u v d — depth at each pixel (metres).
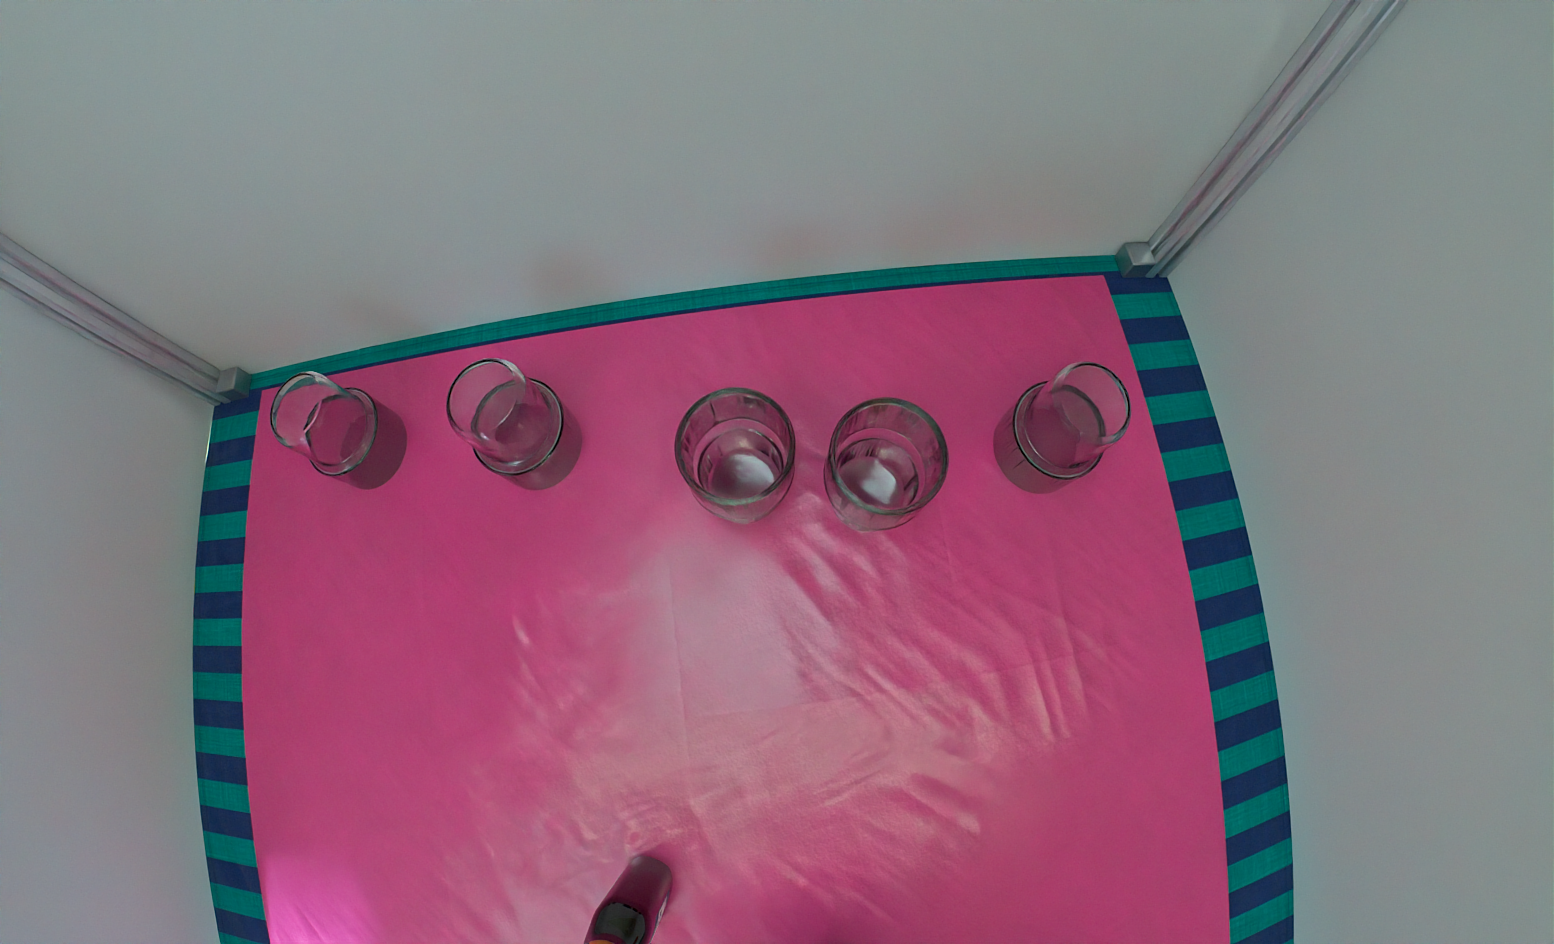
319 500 0.522
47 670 0.299
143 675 0.405
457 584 0.498
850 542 0.504
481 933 0.408
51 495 0.332
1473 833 0.221
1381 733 0.323
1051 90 0.370
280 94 0.276
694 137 0.391
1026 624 0.480
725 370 0.550
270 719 0.459
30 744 0.263
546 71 0.317
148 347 0.438
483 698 0.469
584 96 0.341
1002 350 0.552
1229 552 0.491
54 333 0.340
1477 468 0.250
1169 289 0.572
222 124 0.278
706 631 0.485
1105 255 0.584
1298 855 0.394
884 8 0.305
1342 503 0.375
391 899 0.414
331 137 0.319
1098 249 0.572
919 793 0.443
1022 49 0.336
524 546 0.507
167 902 0.344
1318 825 0.376
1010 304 0.566
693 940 0.410
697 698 0.470
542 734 0.461
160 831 0.369
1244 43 0.314
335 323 0.517
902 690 0.468
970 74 0.356
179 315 0.437
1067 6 0.302
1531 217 0.187
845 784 0.447
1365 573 0.352
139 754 0.375
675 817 0.442
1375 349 0.329
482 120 0.342
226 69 0.245
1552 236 0.176
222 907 0.397
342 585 0.498
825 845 0.433
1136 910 0.401
